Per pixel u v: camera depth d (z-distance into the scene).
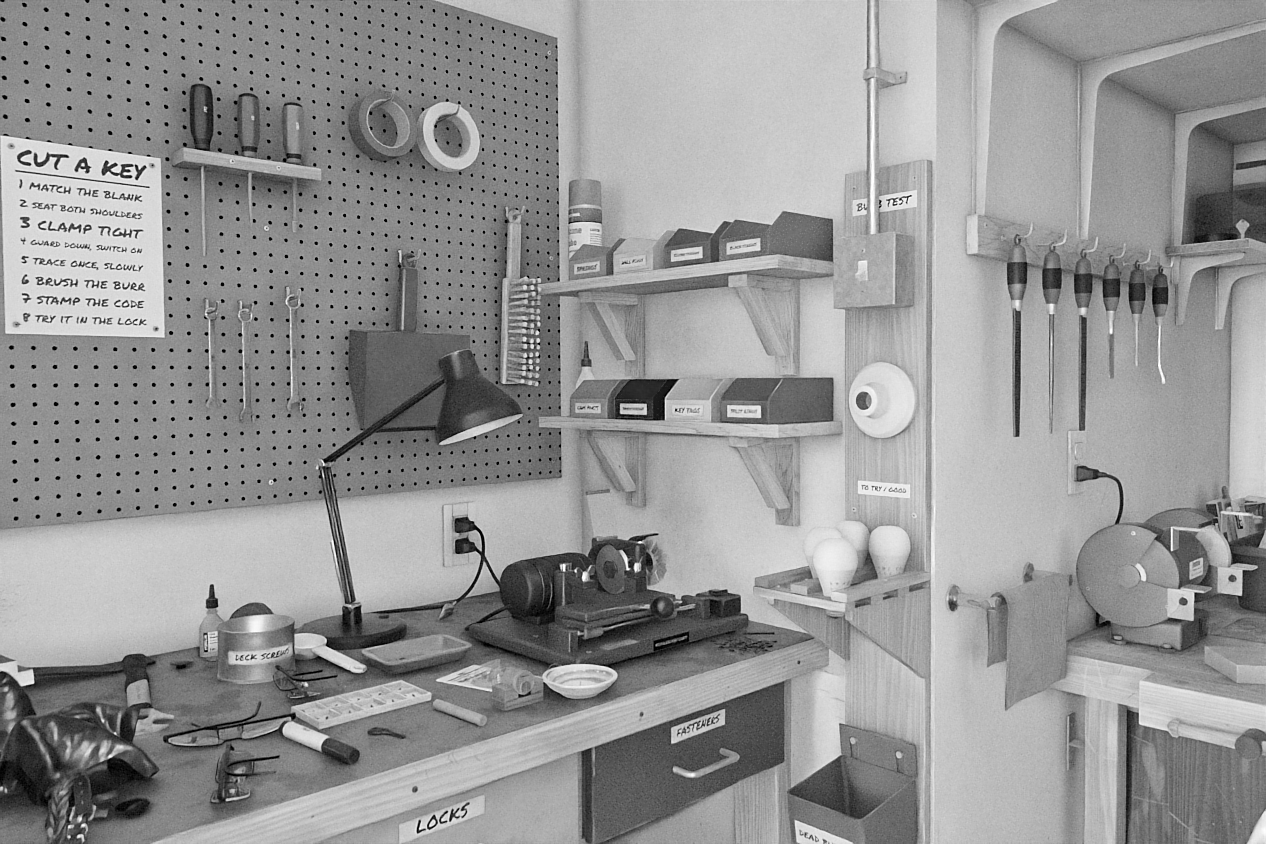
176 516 1.473
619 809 1.263
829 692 1.586
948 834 1.486
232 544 1.531
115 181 1.386
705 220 1.754
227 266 1.496
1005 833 1.617
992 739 1.579
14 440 1.307
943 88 1.435
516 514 1.910
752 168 1.673
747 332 1.690
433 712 1.190
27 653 1.342
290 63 1.559
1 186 1.292
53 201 1.333
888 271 1.403
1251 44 1.669
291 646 1.353
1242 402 2.392
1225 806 1.660
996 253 1.520
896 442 1.464
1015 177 1.598
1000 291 1.570
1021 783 1.654
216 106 1.481
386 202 1.680
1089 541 1.708
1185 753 1.703
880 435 1.467
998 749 1.594
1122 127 1.905
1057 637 1.557
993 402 1.560
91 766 0.913
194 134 1.428
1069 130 1.738
